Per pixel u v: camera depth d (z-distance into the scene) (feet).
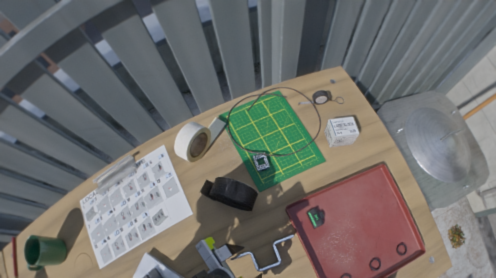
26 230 1.640
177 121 2.233
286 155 1.663
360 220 1.632
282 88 1.737
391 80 3.041
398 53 2.355
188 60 1.542
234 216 1.646
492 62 2.262
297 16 1.234
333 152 1.687
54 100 1.152
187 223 1.643
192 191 1.662
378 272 1.601
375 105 3.732
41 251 1.321
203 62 1.635
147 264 1.559
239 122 1.697
